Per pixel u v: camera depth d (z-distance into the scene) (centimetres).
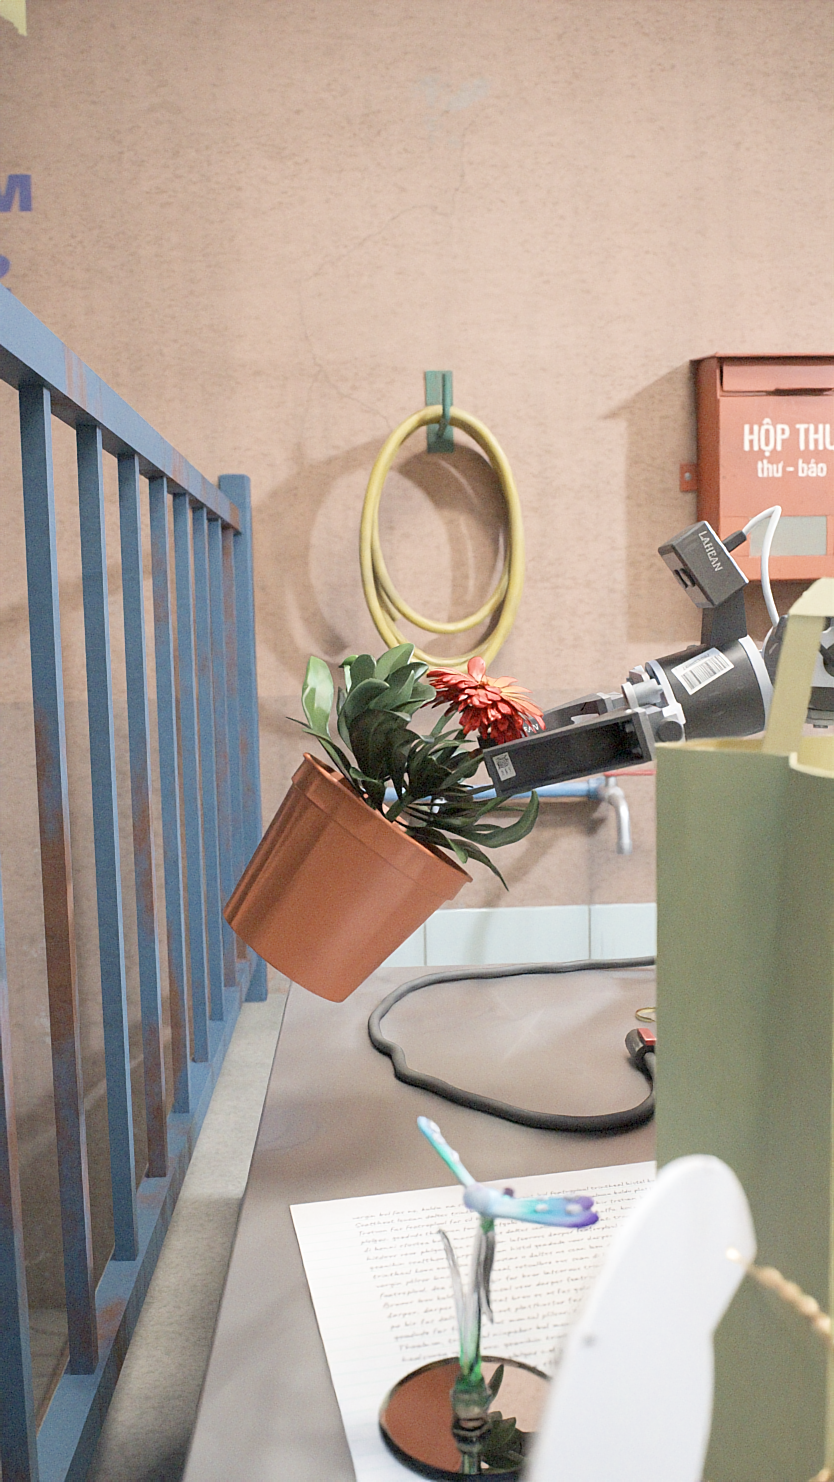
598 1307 20.7
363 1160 69.1
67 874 70.4
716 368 167.2
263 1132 73.2
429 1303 53.7
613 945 183.2
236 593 172.8
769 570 169.4
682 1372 24.1
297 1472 43.1
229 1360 50.0
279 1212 63.0
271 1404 47.1
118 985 84.4
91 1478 77.1
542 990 100.8
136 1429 81.9
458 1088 77.4
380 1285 55.3
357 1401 46.8
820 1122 32.7
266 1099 78.5
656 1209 23.4
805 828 33.2
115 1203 85.8
